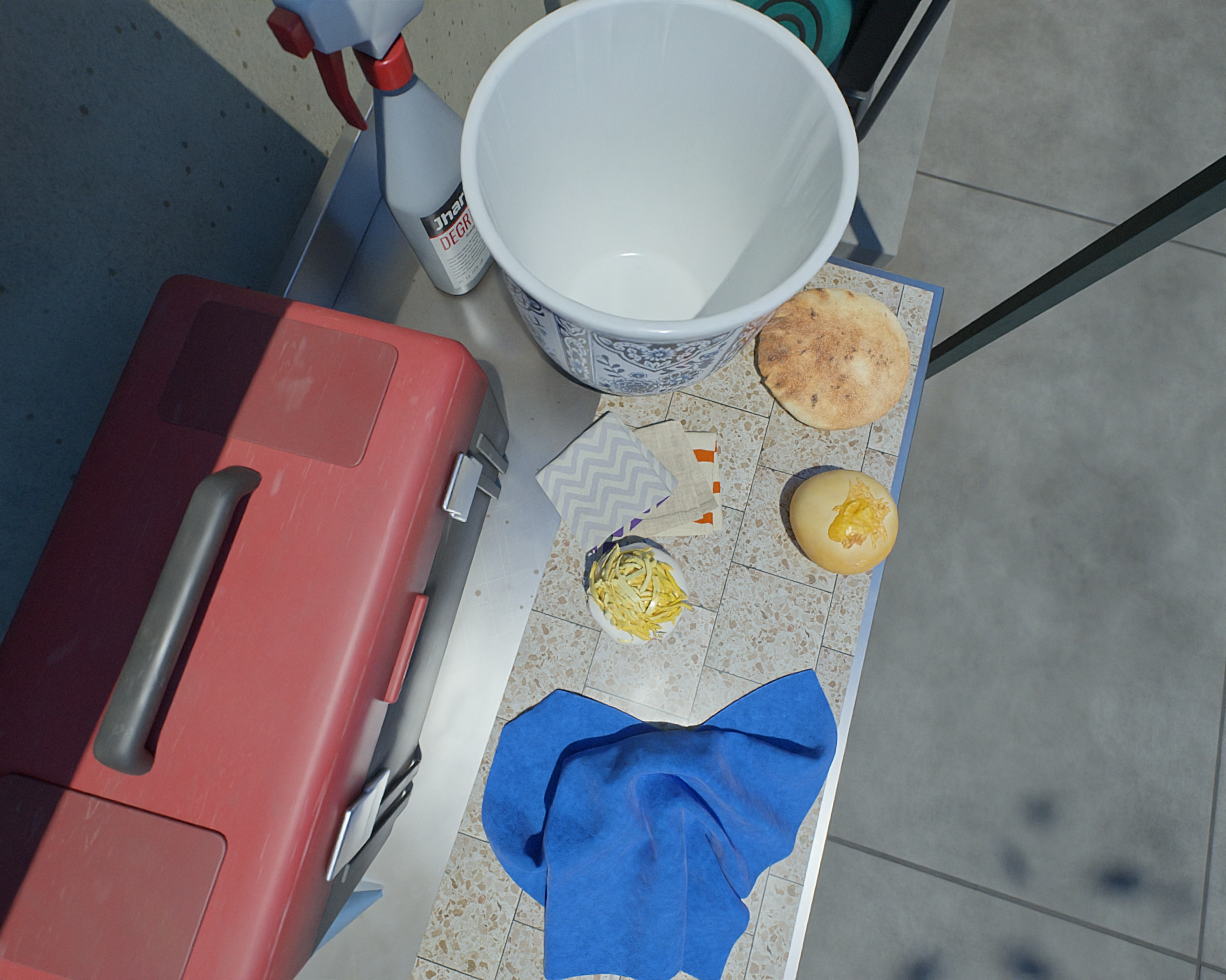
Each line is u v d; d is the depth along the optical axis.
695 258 0.462
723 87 0.337
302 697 0.254
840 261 0.495
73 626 0.260
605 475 0.446
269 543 0.268
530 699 0.423
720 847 0.389
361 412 0.278
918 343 0.479
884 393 0.440
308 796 0.248
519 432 0.464
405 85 0.310
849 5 0.910
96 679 0.256
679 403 0.468
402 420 0.279
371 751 0.297
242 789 0.247
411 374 0.284
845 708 0.424
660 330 0.261
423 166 0.349
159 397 0.281
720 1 0.297
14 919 0.235
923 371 0.475
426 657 0.367
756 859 0.401
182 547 0.248
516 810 0.402
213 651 0.258
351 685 0.259
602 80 0.341
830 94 0.287
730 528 0.448
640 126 0.379
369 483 0.273
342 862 0.280
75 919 0.235
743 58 0.315
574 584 0.439
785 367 0.447
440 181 0.365
